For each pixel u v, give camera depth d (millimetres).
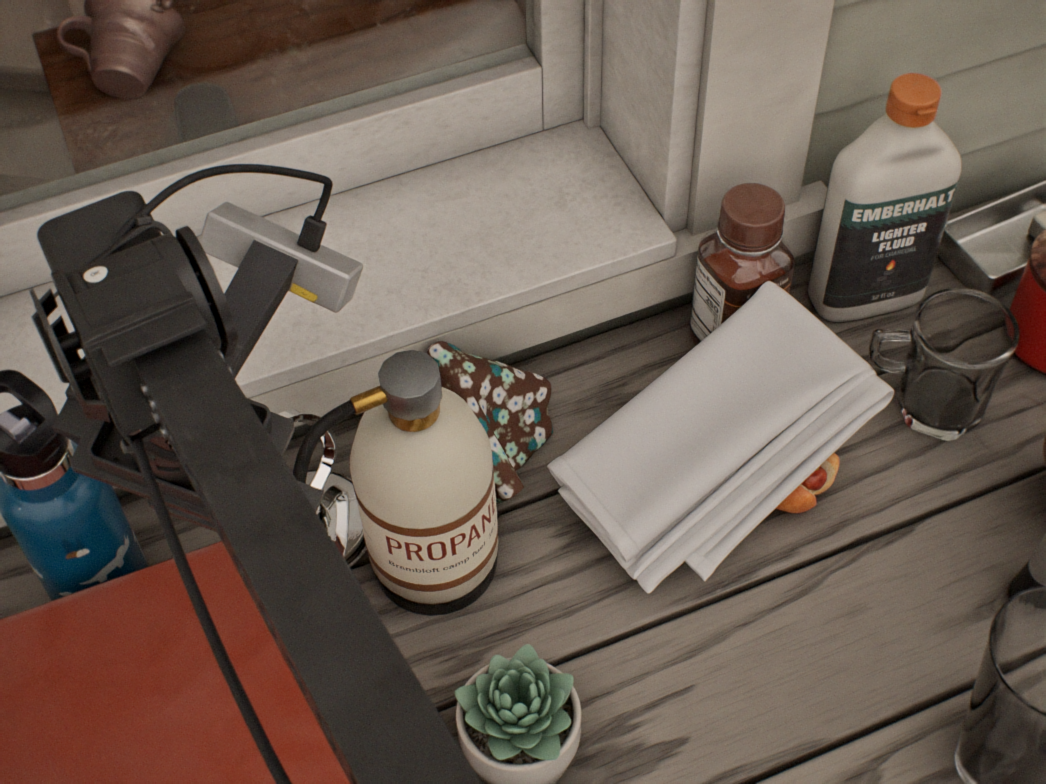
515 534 1093
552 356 1200
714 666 1020
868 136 1084
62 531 928
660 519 1020
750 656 1024
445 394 956
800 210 1174
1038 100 1236
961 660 1018
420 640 1038
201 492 536
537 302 1119
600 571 1071
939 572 1063
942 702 1000
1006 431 1142
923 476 1117
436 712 443
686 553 1031
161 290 593
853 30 1076
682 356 1197
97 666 911
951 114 1202
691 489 1024
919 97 1041
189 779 863
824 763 973
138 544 1031
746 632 1036
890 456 1129
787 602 1051
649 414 1058
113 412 600
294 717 887
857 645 1027
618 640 1047
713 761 976
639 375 1186
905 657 1021
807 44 1043
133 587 947
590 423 1156
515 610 1052
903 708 997
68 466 915
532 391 1127
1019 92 1217
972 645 1025
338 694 452
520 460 1123
